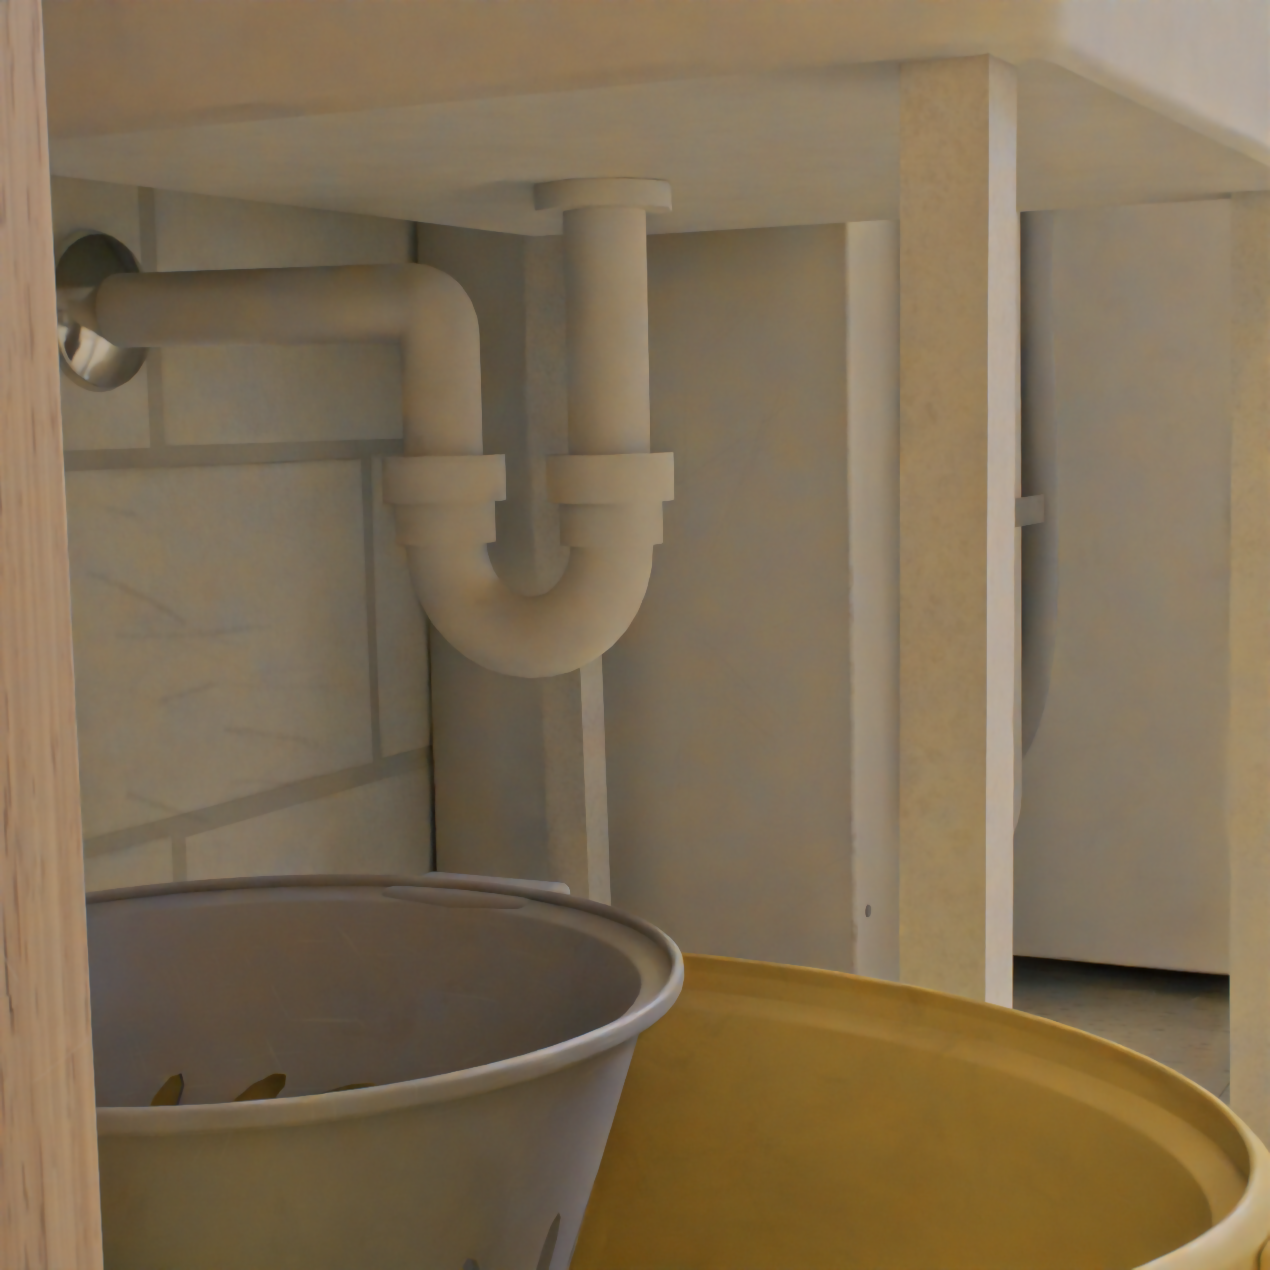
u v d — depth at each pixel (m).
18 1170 0.306
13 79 0.299
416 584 1.044
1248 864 1.137
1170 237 1.506
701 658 1.343
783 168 0.944
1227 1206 0.465
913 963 0.680
